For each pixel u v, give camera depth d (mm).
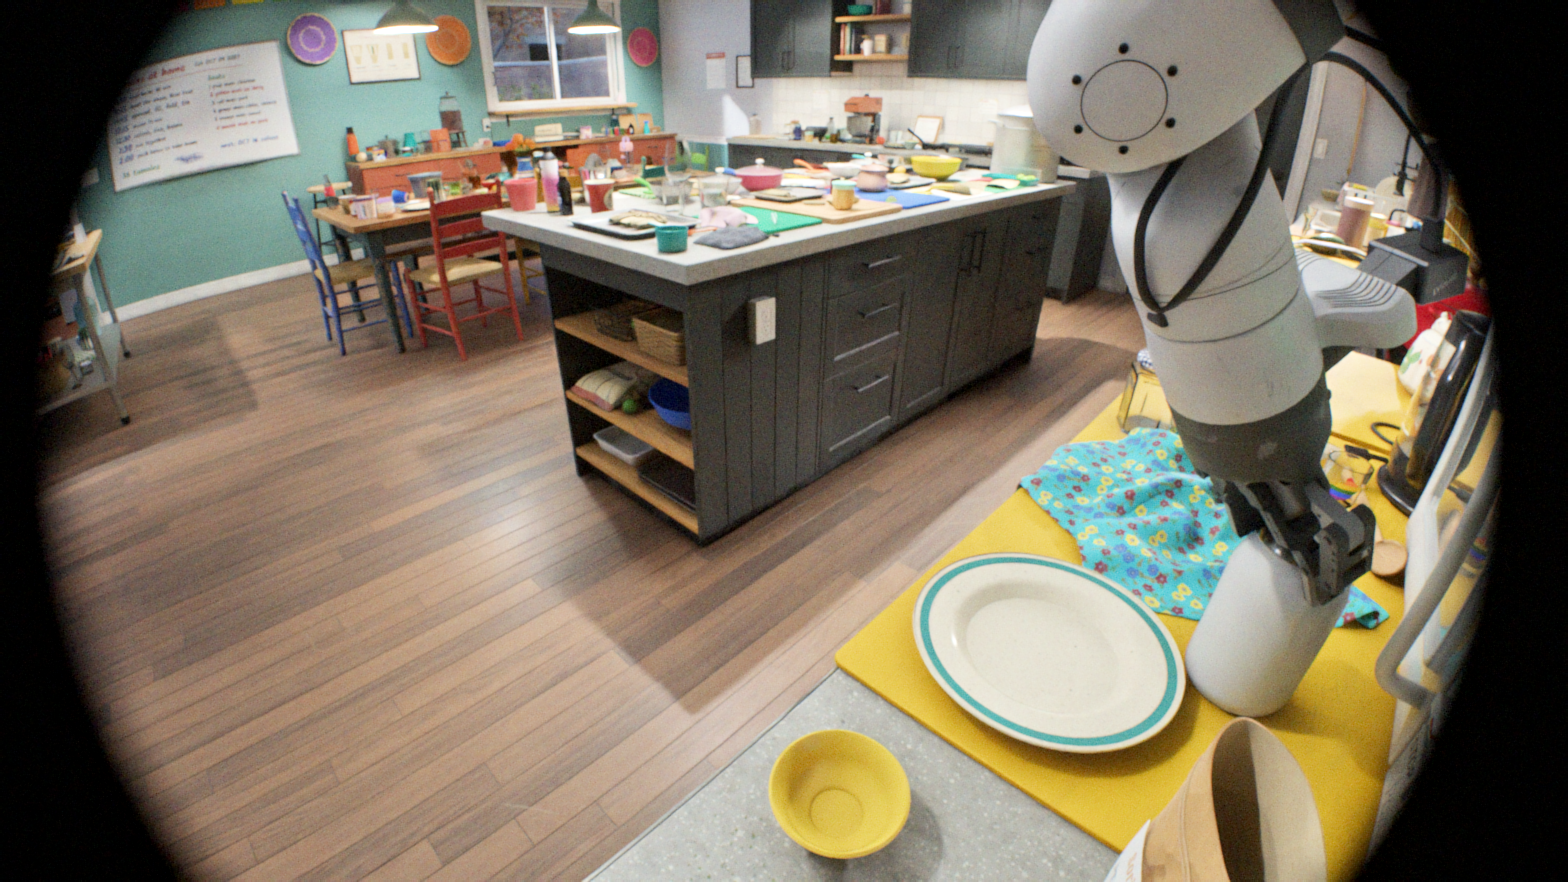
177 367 3417
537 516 2169
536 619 1747
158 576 1831
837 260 1901
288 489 2297
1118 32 180
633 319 1791
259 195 4817
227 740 1343
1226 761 244
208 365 3428
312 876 1093
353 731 1402
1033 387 3109
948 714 423
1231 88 180
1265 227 225
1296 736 389
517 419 2802
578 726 1448
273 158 4793
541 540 2054
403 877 1117
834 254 1881
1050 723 394
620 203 2216
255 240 4915
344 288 4778
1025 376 3227
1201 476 402
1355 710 401
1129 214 258
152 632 1618
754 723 1462
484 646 1655
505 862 1161
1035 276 3051
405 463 2470
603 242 1653
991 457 2519
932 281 2363
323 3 4597
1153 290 259
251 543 2004
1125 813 354
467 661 1608
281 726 1396
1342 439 762
